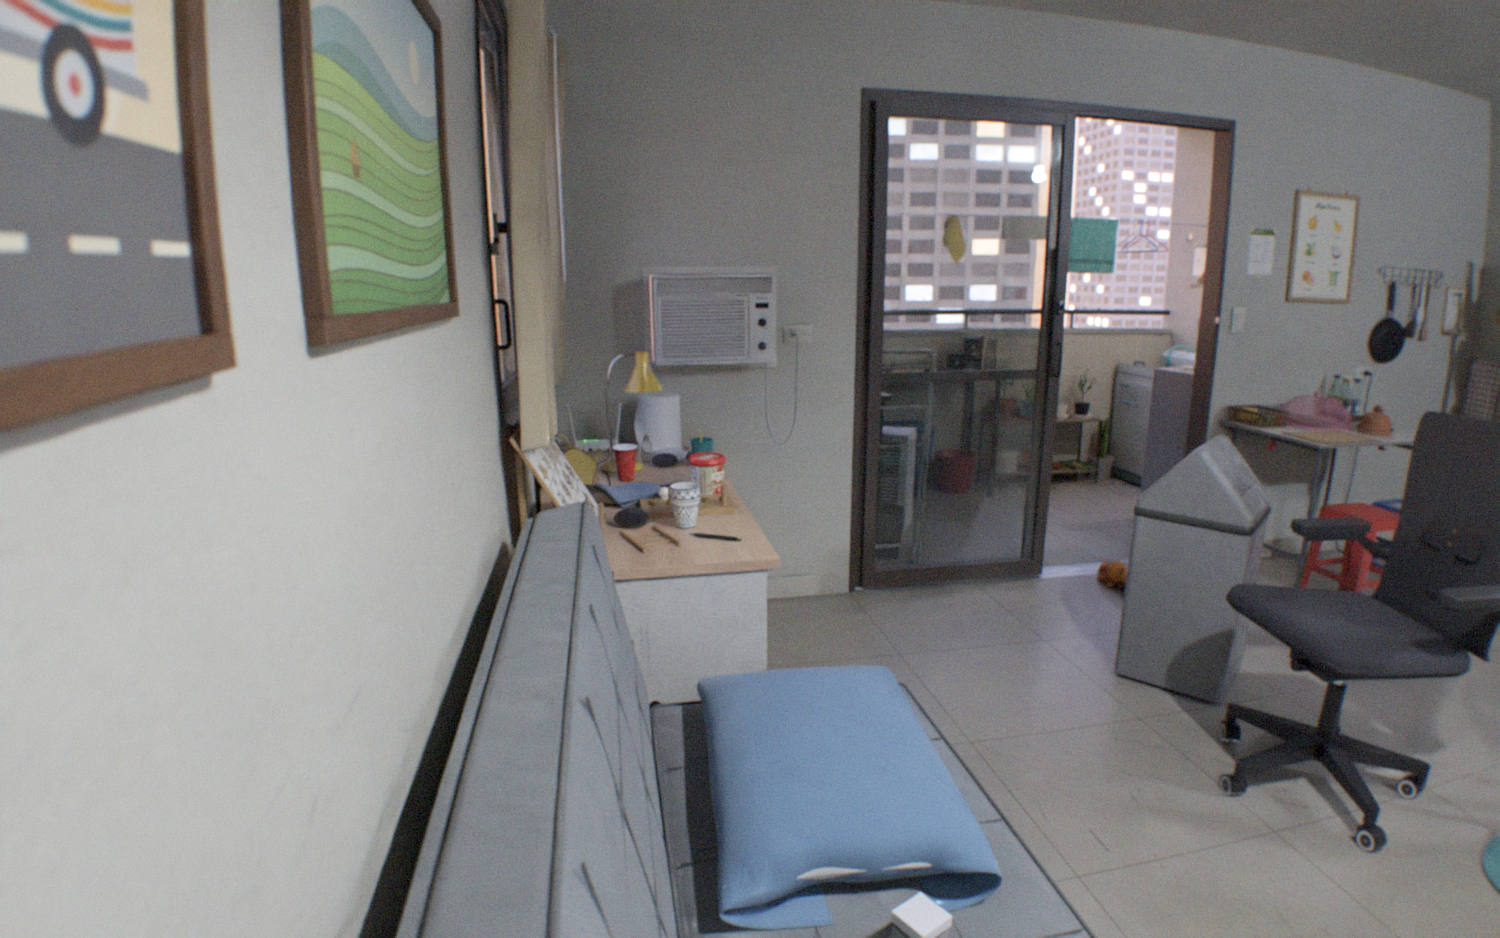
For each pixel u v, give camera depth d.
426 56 1.015
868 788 1.232
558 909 0.539
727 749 1.379
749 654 1.846
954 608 3.333
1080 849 1.874
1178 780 2.122
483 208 1.573
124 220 0.339
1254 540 2.413
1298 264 3.498
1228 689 2.600
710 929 1.114
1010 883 1.186
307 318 0.595
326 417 0.640
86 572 0.316
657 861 1.061
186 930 0.363
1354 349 3.682
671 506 2.121
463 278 1.318
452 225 1.139
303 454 0.586
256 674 0.482
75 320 0.303
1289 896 1.656
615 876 0.711
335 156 0.650
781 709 1.451
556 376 2.702
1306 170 3.394
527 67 1.485
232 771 0.437
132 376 0.332
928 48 2.989
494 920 0.538
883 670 1.707
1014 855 1.252
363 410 0.742
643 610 1.773
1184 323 5.305
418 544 0.931
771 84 2.929
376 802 0.703
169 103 0.376
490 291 1.631
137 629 0.353
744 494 3.322
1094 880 1.766
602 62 2.810
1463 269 3.696
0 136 0.247
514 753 0.746
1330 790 2.020
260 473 0.507
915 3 2.937
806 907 1.150
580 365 3.073
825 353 3.228
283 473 0.546
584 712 0.844
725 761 1.352
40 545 0.286
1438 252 3.639
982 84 3.059
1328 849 1.792
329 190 0.635
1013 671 2.783
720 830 1.222
